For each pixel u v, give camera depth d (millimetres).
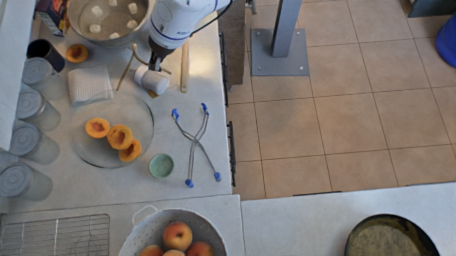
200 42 1102
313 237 864
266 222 880
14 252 864
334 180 1837
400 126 1951
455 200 893
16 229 886
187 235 775
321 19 2256
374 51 2151
